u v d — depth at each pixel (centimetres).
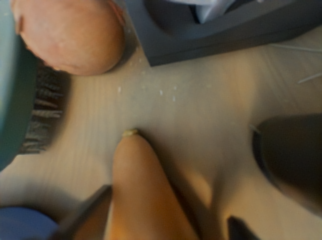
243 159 9.3
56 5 6.4
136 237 5.3
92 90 12.4
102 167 10.2
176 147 10.0
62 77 13.3
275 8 7.7
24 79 8.8
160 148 10.1
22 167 10.9
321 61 10.9
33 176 10.6
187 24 9.2
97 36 7.5
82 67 8.5
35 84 9.6
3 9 9.8
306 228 8.0
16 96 8.1
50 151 11.0
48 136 11.4
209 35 8.8
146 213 5.8
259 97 10.5
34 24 6.5
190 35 8.9
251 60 11.6
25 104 8.6
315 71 10.7
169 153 9.9
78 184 10.0
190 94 11.2
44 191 10.1
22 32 7.0
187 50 10.0
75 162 10.5
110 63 9.7
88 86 12.6
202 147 9.8
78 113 11.8
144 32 7.7
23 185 10.5
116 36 8.7
